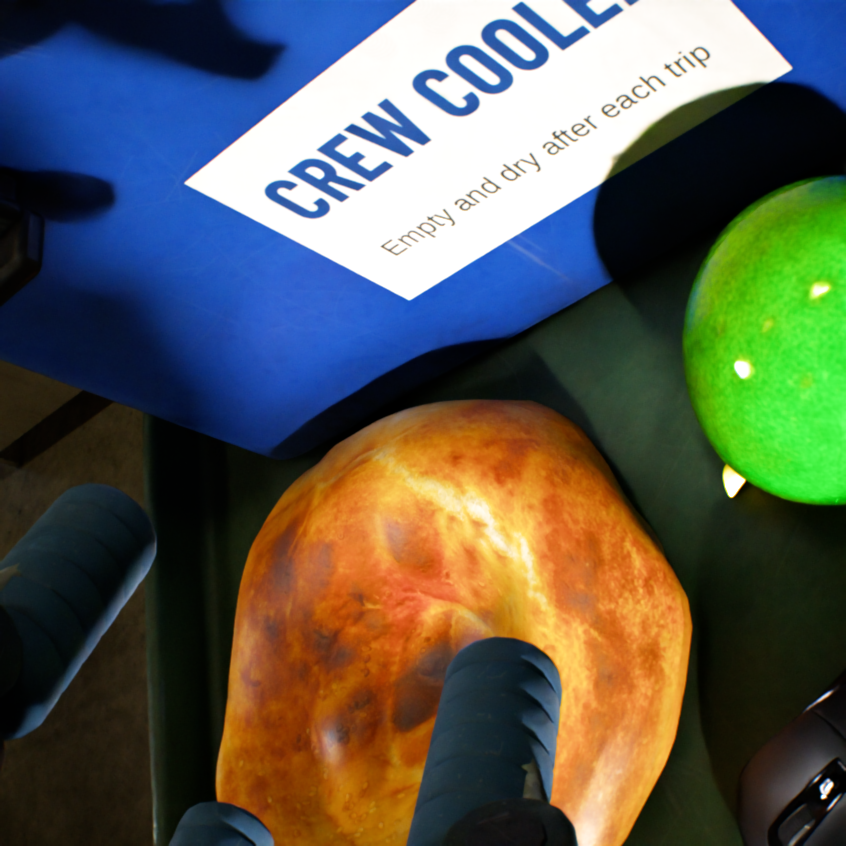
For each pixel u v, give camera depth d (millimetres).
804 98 380
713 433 340
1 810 2161
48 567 143
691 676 397
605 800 365
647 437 439
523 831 124
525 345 494
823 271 297
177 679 549
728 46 355
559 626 384
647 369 448
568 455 414
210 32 330
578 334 476
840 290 294
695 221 433
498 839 124
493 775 136
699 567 408
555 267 450
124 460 2204
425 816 133
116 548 153
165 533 581
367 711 462
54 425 2430
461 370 515
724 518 407
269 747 480
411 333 478
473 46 346
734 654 389
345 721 462
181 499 599
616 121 381
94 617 145
